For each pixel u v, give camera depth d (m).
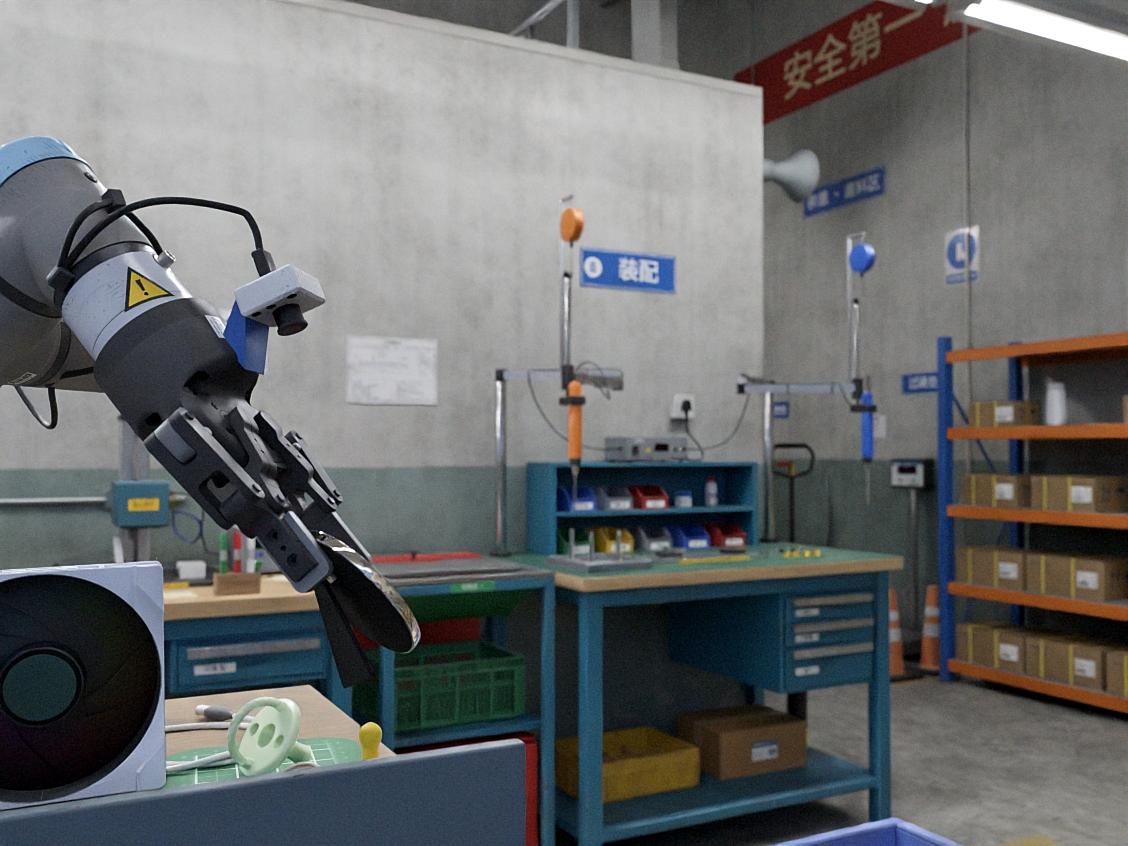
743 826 3.298
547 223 3.543
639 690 3.678
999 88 5.903
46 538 2.808
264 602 2.387
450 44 3.389
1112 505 4.751
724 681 3.852
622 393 3.670
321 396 3.167
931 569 6.302
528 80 3.520
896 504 6.560
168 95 2.977
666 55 3.882
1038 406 5.209
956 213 6.164
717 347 3.867
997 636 5.146
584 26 8.408
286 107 3.134
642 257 3.715
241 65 3.074
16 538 2.774
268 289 0.549
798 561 3.157
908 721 4.585
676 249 3.790
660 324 3.751
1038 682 4.893
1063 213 5.531
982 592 5.182
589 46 8.426
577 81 3.609
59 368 0.645
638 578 2.838
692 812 2.967
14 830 0.436
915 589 6.281
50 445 2.817
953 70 6.196
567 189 3.582
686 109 3.823
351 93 3.230
